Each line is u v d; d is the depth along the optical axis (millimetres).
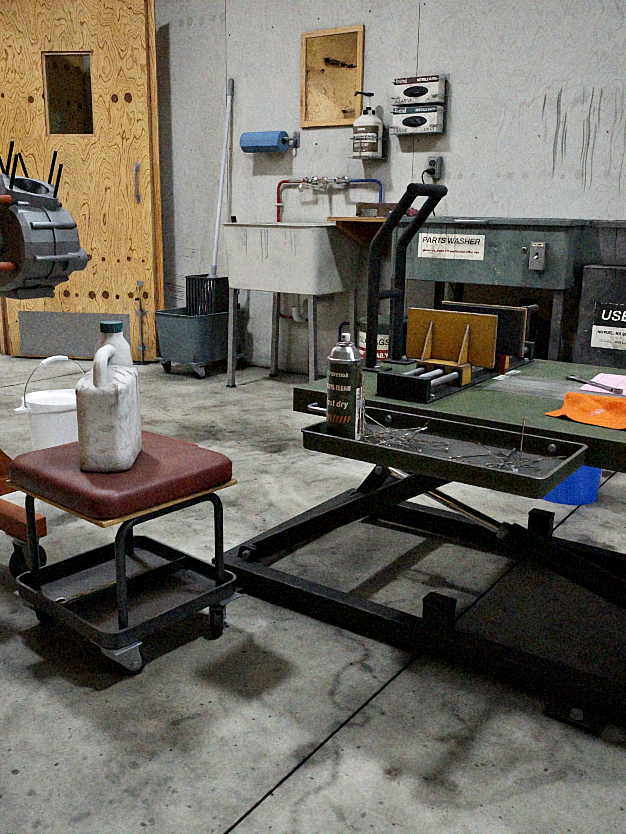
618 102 3404
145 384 4338
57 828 1236
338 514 1876
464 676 1656
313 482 2820
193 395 4100
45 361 2830
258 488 2751
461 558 2220
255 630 1825
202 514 2511
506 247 3218
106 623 1671
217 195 4761
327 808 1286
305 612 1910
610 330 3038
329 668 1678
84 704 1545
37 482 1626
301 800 1302
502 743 1449
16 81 4604
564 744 1449
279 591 1936
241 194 4657
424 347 1824
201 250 4919
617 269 2979
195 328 4388
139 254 4764
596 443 1410
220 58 4552
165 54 4778
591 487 2635
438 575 2114
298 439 3344
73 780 1340
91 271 4826
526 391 1763
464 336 1779
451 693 1597
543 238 3126
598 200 3528
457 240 3332
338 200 4290
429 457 1336
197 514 2510
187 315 4688
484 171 3798
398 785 1340
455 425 1555
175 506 1639
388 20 3927
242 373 4665
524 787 1339
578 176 3557
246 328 4834
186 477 1637
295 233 3816
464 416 1548
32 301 4919
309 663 1695
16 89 4615
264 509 2560
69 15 4478
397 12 3892
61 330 4941
